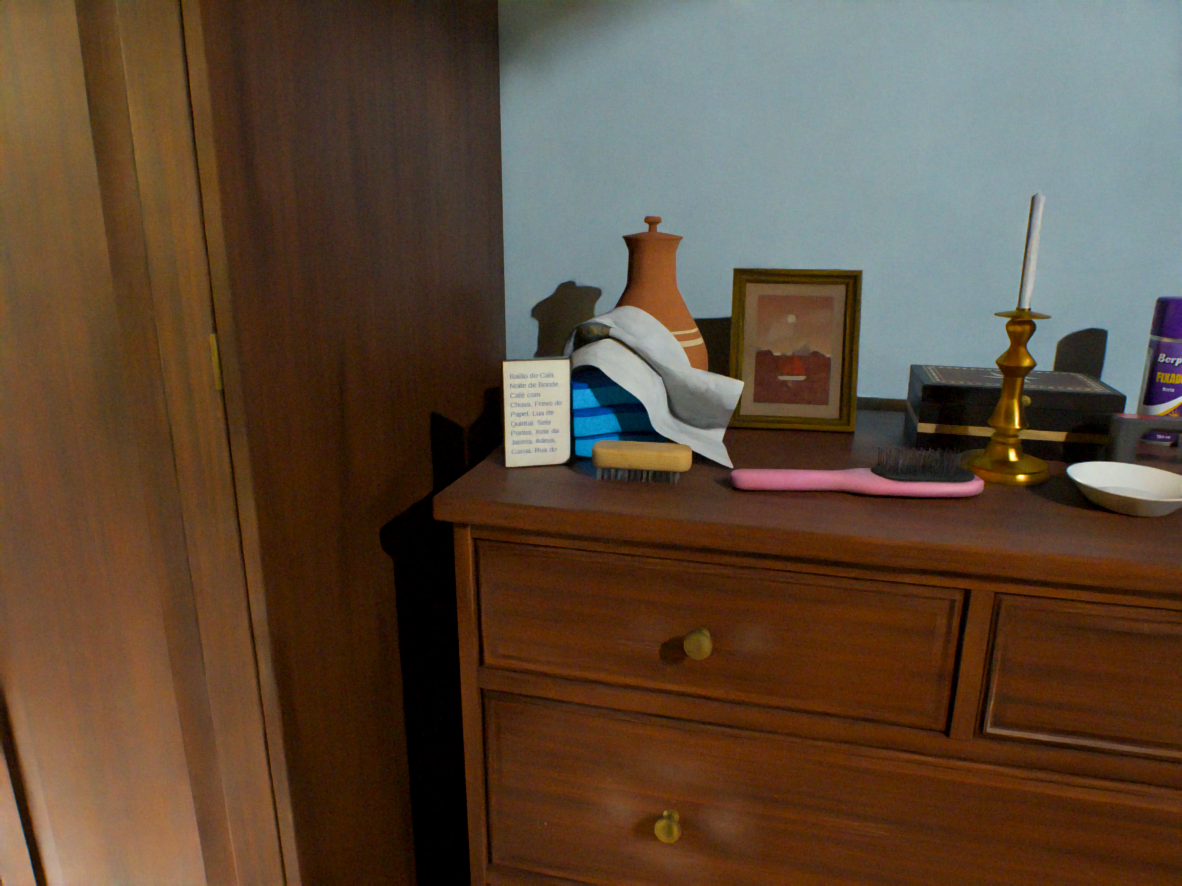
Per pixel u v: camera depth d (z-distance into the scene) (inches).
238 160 24.44
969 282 41.32
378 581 34.71
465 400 42.25
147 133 23.94
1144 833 26.84
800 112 41.21
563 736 31.52
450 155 38.43
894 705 27.85
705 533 27.30
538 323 47.53
